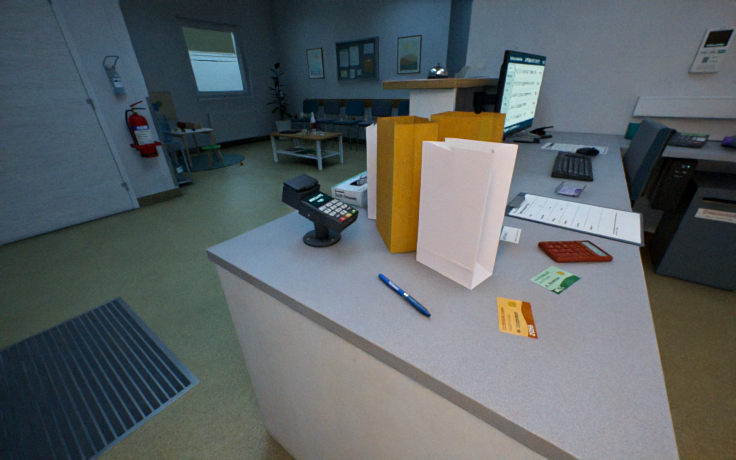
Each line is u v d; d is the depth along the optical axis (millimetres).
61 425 1059
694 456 923
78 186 2624
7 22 2109
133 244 2307
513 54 1073
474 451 395
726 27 1534
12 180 2308
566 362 398
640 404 344
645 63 1770
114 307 1633
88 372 1257
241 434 1018
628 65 1816
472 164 461
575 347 419
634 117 1886
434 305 506
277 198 3173
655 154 1195
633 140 1461
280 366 710
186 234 2441
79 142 2560
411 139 560
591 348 417
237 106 6032
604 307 491
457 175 488
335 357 528
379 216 745
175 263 2037
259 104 6413
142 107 2864
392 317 483
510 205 877
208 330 1462
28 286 1839
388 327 464
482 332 449
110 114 2687
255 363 816
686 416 1032
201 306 1625
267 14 6066
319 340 540
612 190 997
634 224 755
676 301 1558
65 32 2341
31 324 1534
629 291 526
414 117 687
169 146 4726
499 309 492
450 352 417
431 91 1028
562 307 493
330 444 707
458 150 471
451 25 4305
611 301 503
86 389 1185
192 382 1202
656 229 1997
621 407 341
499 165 482
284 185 675
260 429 1031
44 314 1601
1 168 2249
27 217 2421
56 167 2485
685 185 1562
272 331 657
